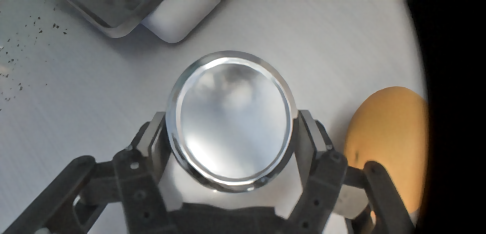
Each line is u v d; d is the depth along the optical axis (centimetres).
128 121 16.5
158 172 11.5
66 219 9.4
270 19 12.2
